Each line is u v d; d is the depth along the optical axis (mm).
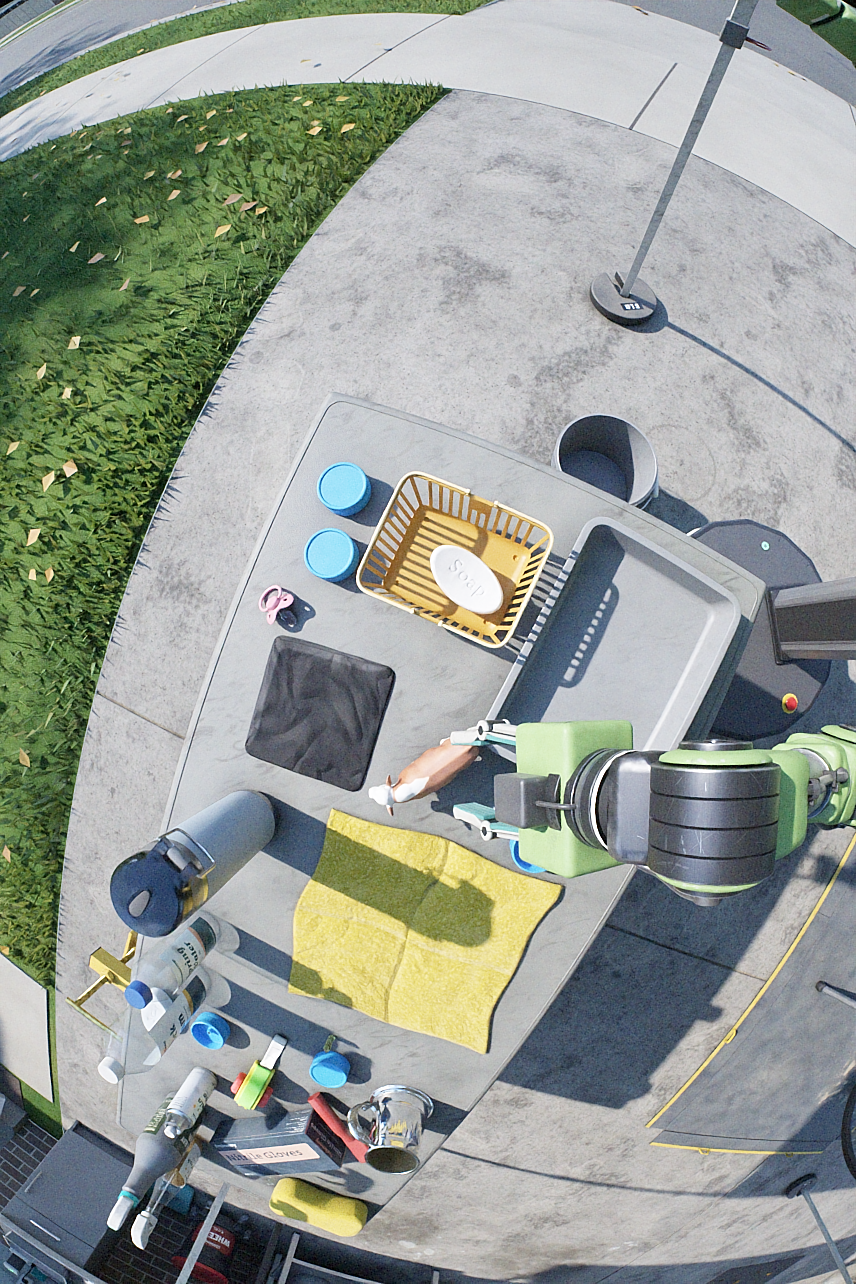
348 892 630
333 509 537
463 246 1096
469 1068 669
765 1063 1445
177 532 1314
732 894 208
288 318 1180
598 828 274
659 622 548
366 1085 691
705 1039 1443
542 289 1109
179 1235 1776
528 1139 1570
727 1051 1440
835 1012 1391
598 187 994
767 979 1397
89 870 1523
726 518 1186
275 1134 665
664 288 1066
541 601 559
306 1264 1652
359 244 1115
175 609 1350
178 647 1367
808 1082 1452
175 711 1399
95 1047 1692
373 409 535
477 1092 677
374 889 626
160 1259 1554
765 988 1389
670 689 559
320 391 1218
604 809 265
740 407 1119
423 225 1087
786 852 231
